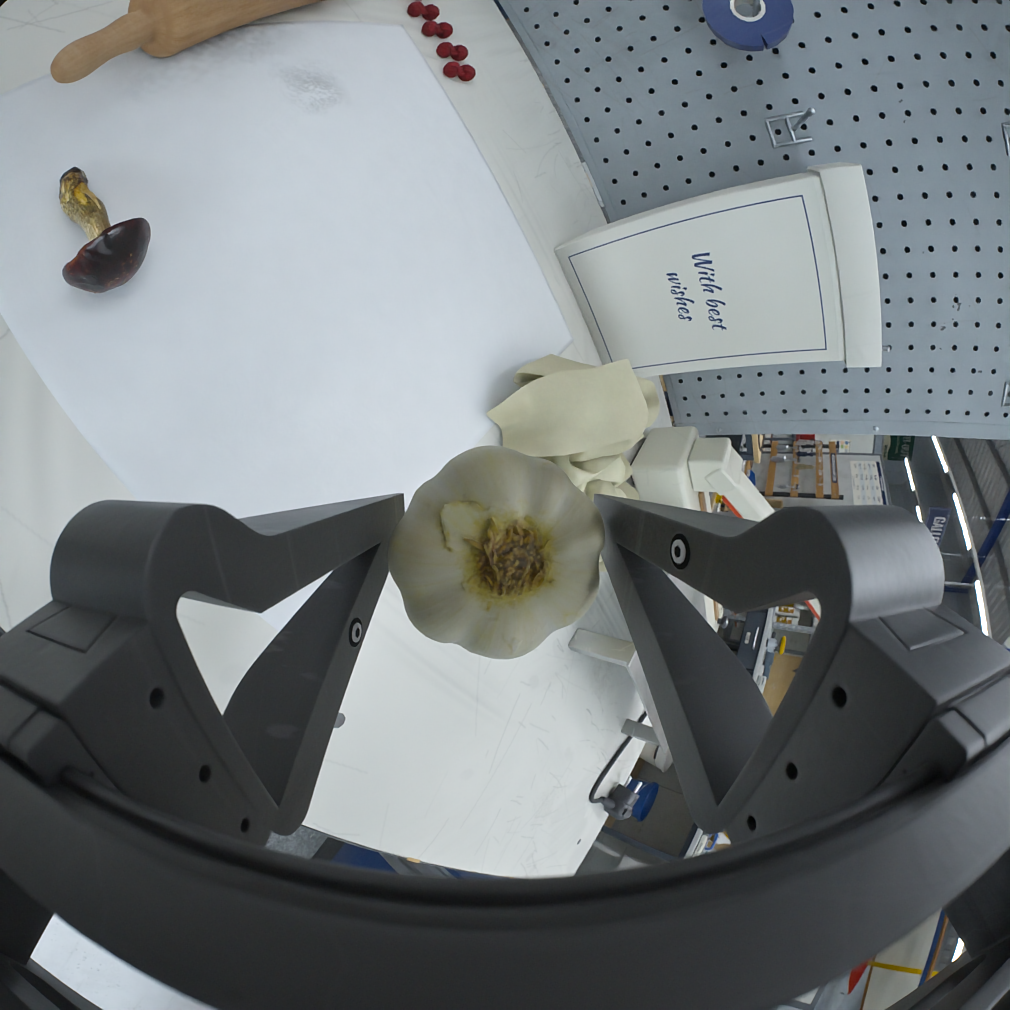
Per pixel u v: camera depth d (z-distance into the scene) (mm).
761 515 352
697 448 362
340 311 166
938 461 8208
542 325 279
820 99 157
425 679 219
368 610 80
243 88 99
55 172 55
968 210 135
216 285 121
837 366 319
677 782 2424
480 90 208
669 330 287
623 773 479
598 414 226
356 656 73
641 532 75
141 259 84
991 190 107
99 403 95
